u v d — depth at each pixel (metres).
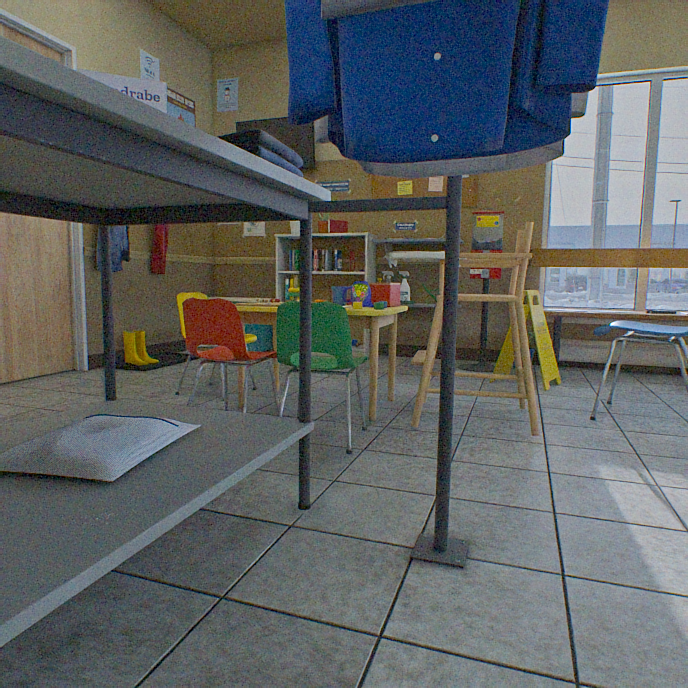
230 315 1.993
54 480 0.966
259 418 1.425
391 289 2.523
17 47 0.511
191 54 4.357
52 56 3.179
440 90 0.754
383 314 2.216
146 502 0.879
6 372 3.007
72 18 3.209
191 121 4.409
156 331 4.129
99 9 3.405
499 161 0.856
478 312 4.100
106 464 0.980
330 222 4.158
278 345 1.932
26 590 0.624
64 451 1.010
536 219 3.889
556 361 3.559
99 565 0.693
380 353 4.398
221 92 4.633
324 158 4.383
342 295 2.492
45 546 0.728
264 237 4.644
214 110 4.675
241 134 1.053
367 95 0.778
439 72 0.756
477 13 0.732
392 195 4.215
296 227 4.318
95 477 0.951
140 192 1.236
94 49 3.387
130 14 3.671
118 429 1.125
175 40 4.152
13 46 0.507
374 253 4.265
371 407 2.319
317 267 4.289
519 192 3.908
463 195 4.032
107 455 1.007
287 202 1.207
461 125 0.741
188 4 3.852
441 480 1.174
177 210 1.451
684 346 2.458
